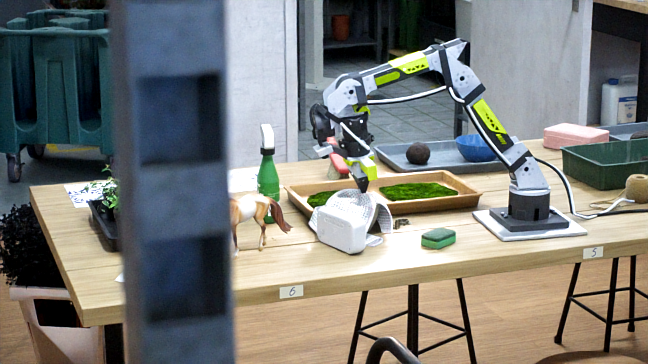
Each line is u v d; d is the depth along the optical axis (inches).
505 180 125.52
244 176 127.11
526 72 213.87
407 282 100.63
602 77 242.66
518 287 179.76
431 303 173.72
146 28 13.76
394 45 357.67
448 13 372.49
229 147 14.46
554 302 173.94
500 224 110.04
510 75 219.18
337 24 355.66
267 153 110.68
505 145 107.37
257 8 215.14
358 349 158.23
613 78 236.58
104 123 228.07
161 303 15.84
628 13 219.92
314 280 97.70
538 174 108.48
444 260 101.92
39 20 246.61
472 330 164.19
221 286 15.17
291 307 172.41
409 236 108.06
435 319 150.58
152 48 13.85
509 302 174.00
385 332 163.62
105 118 227.82
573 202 111.77
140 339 14.73
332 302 174.21
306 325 166.04
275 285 96.65
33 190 122.50
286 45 218.12
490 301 174.39
